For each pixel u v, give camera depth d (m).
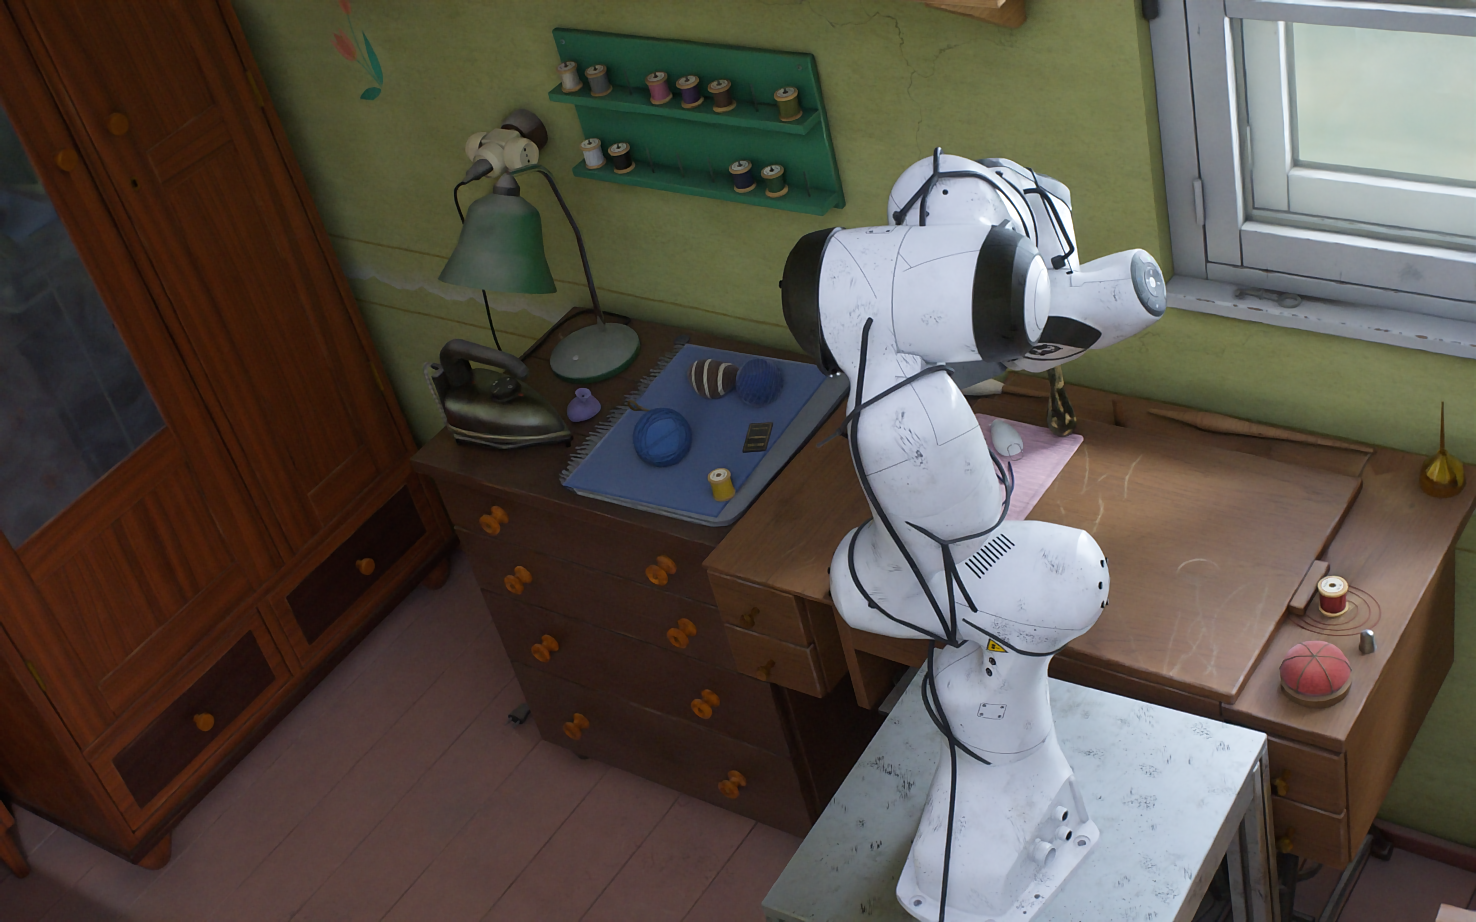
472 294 3.239
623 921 2.975
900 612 1.713
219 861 3.274
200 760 3.278
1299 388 2.350
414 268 3.289
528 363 2.969
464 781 3.293
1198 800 1.919
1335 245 2.226
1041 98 2.294
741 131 2.602
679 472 2.636
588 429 2.796
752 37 2.499
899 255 1.498
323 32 3.015
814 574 2.374
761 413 2.700
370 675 3.565
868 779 2.039
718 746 2.886
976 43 2.298
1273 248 2.278
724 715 2.817
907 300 1.489
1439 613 2.187
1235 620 2.102
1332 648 2.013
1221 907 2.608
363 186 3.220
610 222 2.907
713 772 2.946
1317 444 2.309
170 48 2.933
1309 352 2.307
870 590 1.717
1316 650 2.011
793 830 2.918
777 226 2.701
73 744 3.053
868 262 1.505
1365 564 2.150
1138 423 2.431
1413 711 2.184
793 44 2.466
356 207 3.272
